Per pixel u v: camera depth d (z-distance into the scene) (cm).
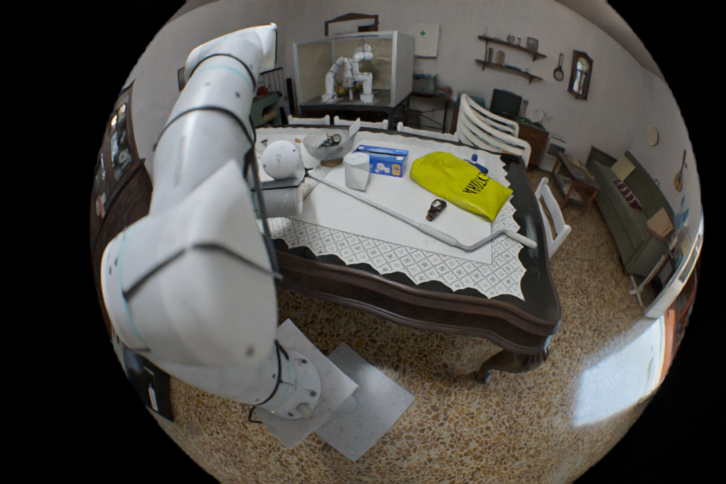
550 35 161.2
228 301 8.8
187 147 10.3
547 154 258.3
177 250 7.1
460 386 101.4
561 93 213.2
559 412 77.2
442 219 76.2
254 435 66.8
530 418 80.2
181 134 10.2
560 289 144.0
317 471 59.1
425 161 88.1
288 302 134.0
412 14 205.3
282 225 71.7
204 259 7.9
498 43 202.6
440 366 110.5
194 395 69.2
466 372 107.2
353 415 87.9
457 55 233.2
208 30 111.1
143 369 36.3
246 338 9.5
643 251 118.9
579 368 96.1
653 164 140.6
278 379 23.4
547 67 197.6
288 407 27.7
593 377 87.1
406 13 205.8
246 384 17.1
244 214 13.7
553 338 116.5
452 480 57.6
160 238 7.1
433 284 58.3
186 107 10.9
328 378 37.8
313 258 62.7
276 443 67.4
